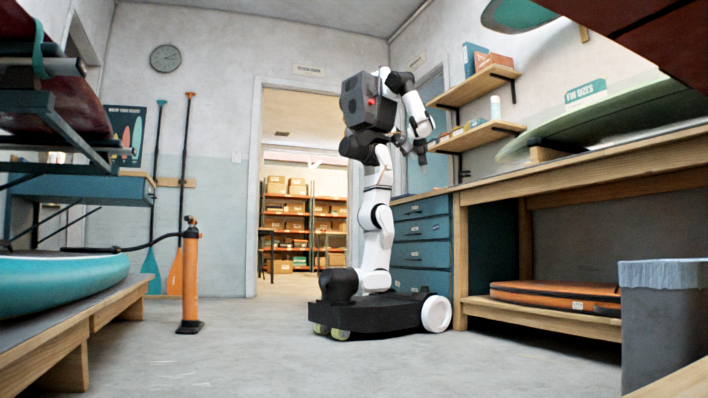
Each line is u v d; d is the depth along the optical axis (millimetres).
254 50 3814
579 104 2027
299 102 6426
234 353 1589
